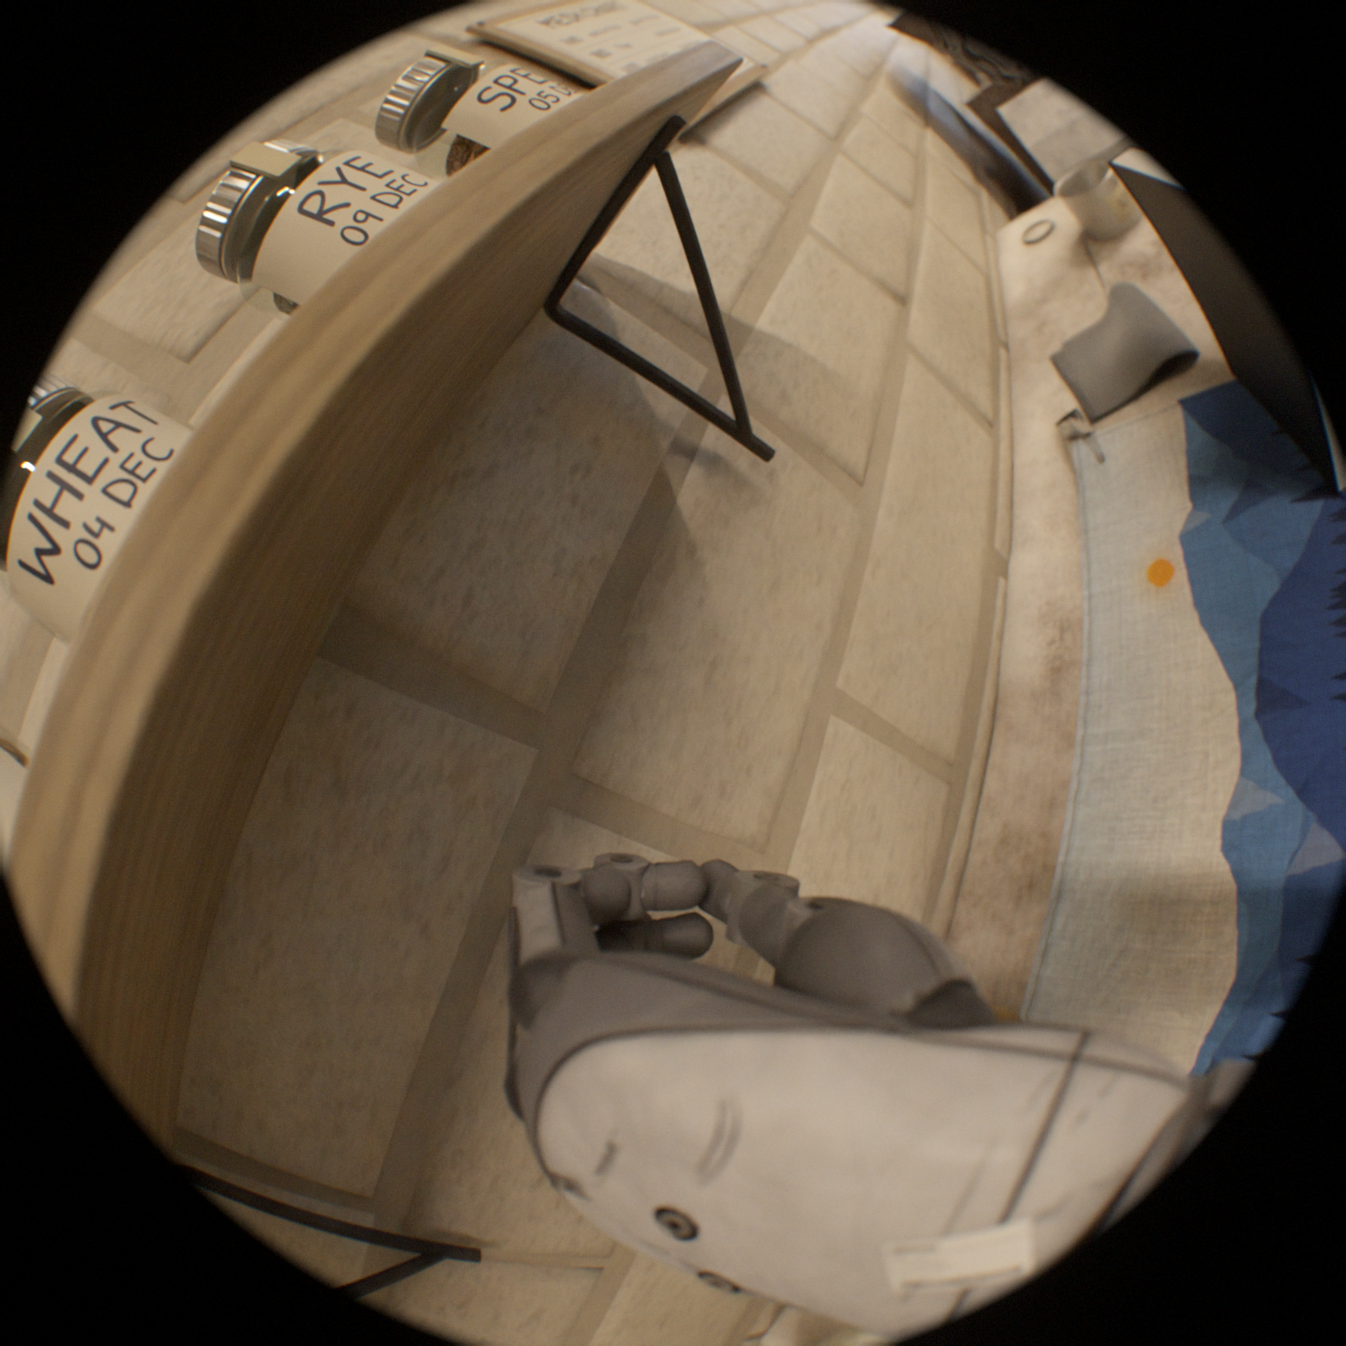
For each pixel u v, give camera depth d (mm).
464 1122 228
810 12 766
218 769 123
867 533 419
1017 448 539
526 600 287
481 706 273
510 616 282
